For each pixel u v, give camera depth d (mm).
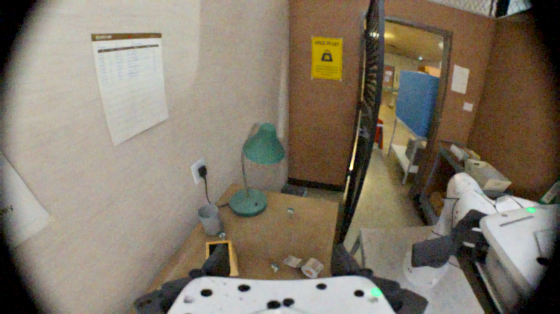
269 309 57
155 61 402
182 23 449
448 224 358
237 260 550
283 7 1315
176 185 584
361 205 2011
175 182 579
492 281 62
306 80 1793
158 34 373
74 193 225
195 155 677
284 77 1668
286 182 2329
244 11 780
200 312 50
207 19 554
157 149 485
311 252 584
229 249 486
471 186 302
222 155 873
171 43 439
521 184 661
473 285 797
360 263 1328
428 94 1644
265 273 510
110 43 251
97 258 260
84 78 219
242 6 747
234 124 943
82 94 224
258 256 571
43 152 162
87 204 255
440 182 1752
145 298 65
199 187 720
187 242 594
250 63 987
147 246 437
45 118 160
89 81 232
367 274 93
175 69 491
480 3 1199
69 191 214
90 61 221
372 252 580
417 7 1056
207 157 757
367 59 1383
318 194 2233
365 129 1027
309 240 633
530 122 612
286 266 535
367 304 54
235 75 863
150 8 315
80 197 238
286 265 539
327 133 1984
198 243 598
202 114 682
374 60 954
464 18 903
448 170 1651
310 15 1456
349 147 1976
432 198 1605
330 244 610
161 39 391
